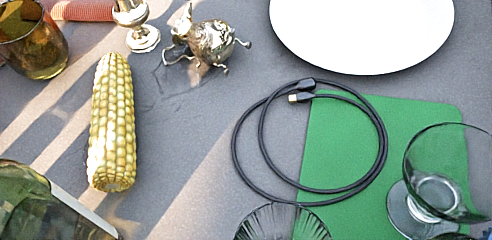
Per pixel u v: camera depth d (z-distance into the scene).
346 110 0.452
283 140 0.443
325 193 0.400
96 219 0.339
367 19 0.522
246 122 0.461
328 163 0.420
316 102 0.461
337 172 0.414
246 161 0.434
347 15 0.529
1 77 0.539
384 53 0.491
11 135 0.486
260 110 0.467
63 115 0.494
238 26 0.542
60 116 0.494
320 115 0.452
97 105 0.441
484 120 0.430
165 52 0.531
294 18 0.537
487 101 0.442
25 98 0.515
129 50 0.540
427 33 0.492
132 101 0.463
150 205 0.419
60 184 0.444
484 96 0.446
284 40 0.495
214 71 0.505
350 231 0.381
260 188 0.416
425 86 0.461
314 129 0.443
